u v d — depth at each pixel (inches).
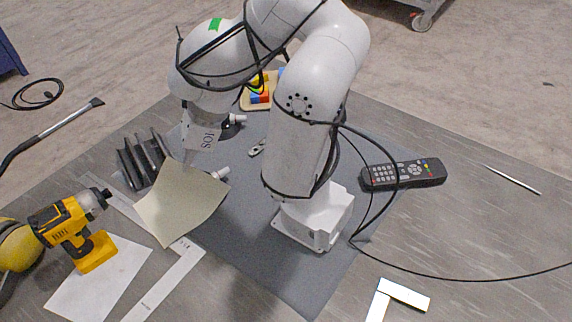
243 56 21.83
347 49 18.36
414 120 41.96
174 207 34.95
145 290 30.13
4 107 100.98
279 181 22.15
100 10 134.54
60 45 120.21
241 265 31.13
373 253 31.64
